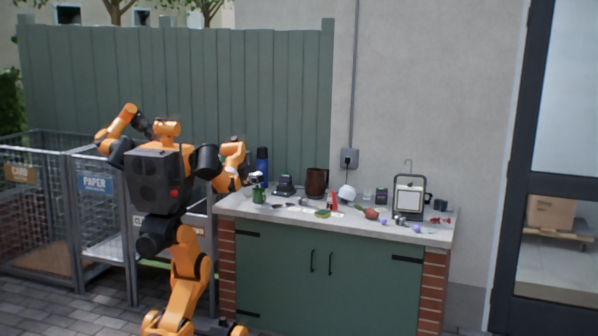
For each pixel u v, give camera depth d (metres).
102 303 3.504
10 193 3.974
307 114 3.320
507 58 2.833
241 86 3.425
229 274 3.139
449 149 3.059
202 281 2.794
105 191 3.296
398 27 2.988
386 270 2.783
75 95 3.917
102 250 3.587
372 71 3.101
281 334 3.154
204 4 19.785
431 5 2.898
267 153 3.324
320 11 5.194
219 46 3.413
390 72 3.066
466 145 3.020
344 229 2.772
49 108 4.030
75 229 3.465
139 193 2.370
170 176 2.341
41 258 3.933
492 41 2.838
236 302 3.175
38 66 3.970
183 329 2.629
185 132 3.661
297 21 5.300
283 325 3.098
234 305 3.184
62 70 3.896
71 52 3.832
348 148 3.246
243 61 3.377
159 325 2.669
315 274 2.938
